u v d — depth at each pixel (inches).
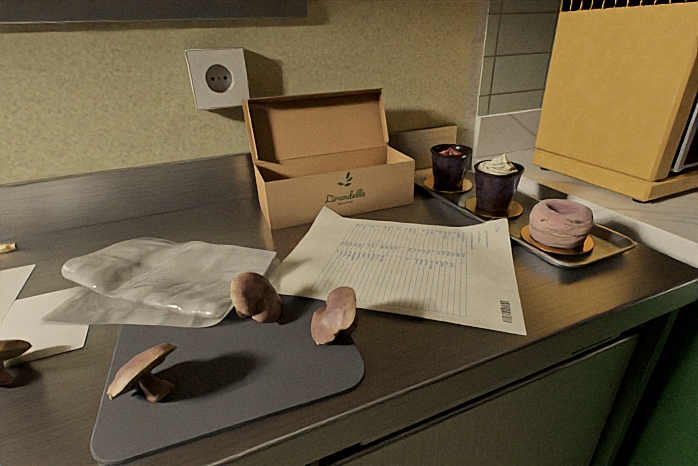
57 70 21.02
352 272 18.34
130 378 10.75
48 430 11.39
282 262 19.10
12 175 22.11
